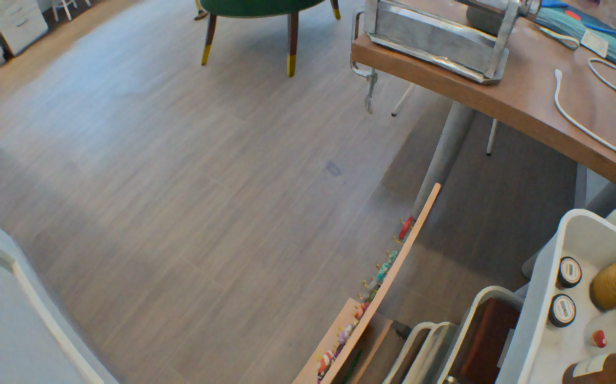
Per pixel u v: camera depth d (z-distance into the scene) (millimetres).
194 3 2183
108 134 1401
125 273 1012
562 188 1170
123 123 1438
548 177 1204
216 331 912
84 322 903
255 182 1219
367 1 388
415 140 1323
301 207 1155
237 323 927
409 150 1293
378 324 903
